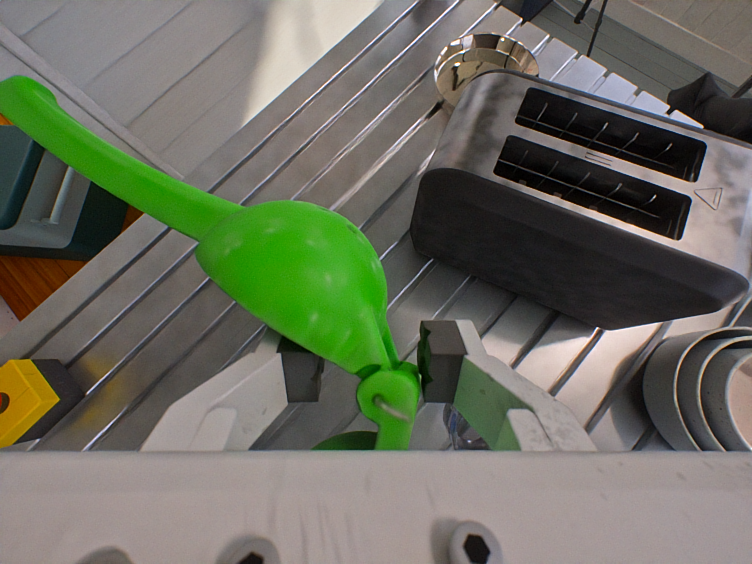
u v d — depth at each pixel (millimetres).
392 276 422
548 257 284
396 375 78
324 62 513
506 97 271
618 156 301
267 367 75
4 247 1276
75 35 564
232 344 411
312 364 80
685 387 319
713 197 241
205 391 66
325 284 76
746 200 240
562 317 399
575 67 487
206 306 425
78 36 567
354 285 81
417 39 516
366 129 482
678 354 331
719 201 240
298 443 379
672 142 264
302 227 80
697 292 238
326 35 967
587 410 372
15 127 1100
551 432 60
